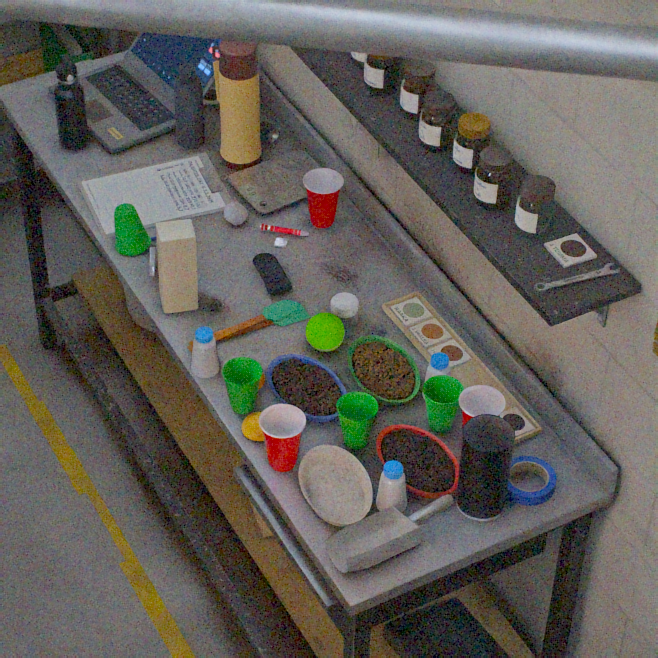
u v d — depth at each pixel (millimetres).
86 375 4626
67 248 5315
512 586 4026
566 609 3669
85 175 4132
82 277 4884
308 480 3415
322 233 3988
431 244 3818
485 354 3697
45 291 4833
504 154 3189
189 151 4210
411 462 3415
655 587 3410
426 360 3680
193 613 4288
